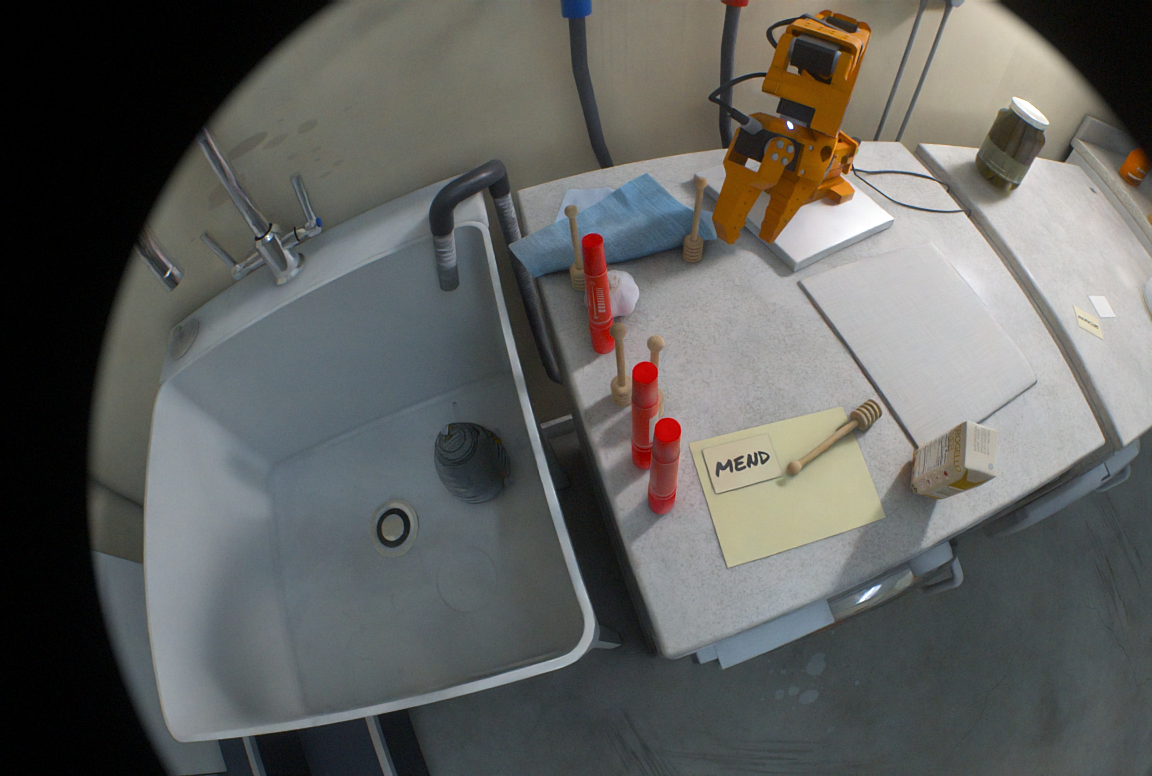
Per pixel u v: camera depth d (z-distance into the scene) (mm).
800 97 276
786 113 289
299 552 697
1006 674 1181
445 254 508
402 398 756
